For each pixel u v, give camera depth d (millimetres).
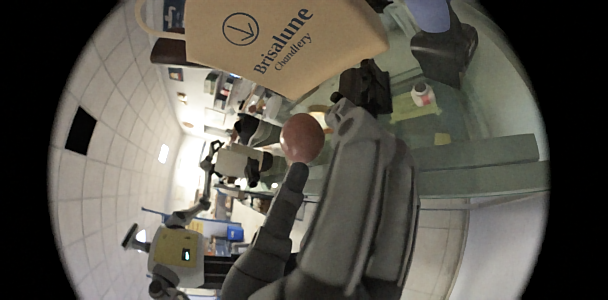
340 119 52
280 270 67
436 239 545
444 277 403
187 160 5224
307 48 150
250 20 101
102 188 743
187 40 111
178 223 565
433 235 570
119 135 1056
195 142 5456
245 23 105
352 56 145
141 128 1776
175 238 482
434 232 570
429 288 453
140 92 1243
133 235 322
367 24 85
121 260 999
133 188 1865
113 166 1035
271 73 220
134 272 1370
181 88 2273
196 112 3455
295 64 189
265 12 89
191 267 422
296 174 103
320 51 151
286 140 159
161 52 141
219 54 163
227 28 109
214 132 5269
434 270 481
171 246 432
